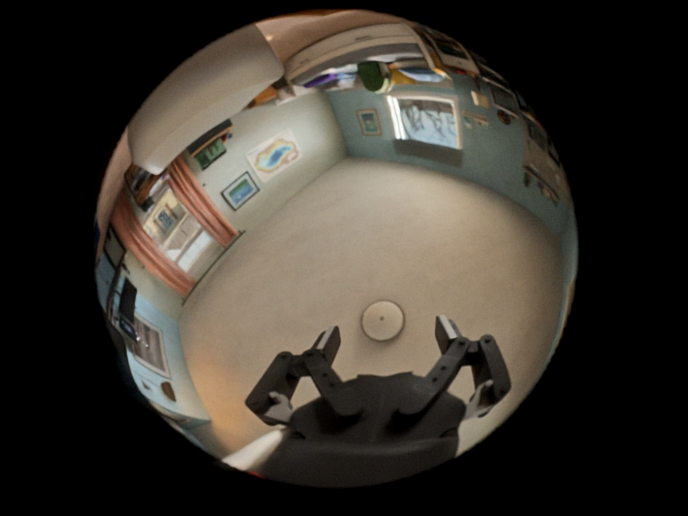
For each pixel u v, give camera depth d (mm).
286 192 2886
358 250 1786
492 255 1184
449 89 961
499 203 1474
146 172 803
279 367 86
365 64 886
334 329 131
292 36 367
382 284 1467
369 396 57
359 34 392
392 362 1023
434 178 2165
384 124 2270
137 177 606
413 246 1598
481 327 881
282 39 380
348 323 1340
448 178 2078
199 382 1140
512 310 779
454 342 74
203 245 2172
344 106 2400
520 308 726
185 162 1338
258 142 2090
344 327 1328
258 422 802
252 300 1800
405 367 962
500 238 1229
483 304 985
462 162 1793
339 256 1815
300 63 1025
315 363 89
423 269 1414
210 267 2248
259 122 1907
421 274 1393
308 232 2219
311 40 568
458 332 87
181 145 312
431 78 764
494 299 951
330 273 1716
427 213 1796
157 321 1366
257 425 771
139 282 1201
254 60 179
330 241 1993
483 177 1650
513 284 902
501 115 554
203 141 1259
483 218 1464
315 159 2974
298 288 1719
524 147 600
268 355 1320
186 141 323
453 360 56
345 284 1586
